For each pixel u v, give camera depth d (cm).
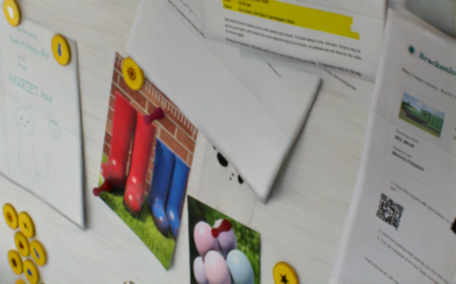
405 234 89.8
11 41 124.1
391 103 84.3
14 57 124.7
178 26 101.6
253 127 98.9
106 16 109.9
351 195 93.0
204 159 105.7
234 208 104.8
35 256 135.0
